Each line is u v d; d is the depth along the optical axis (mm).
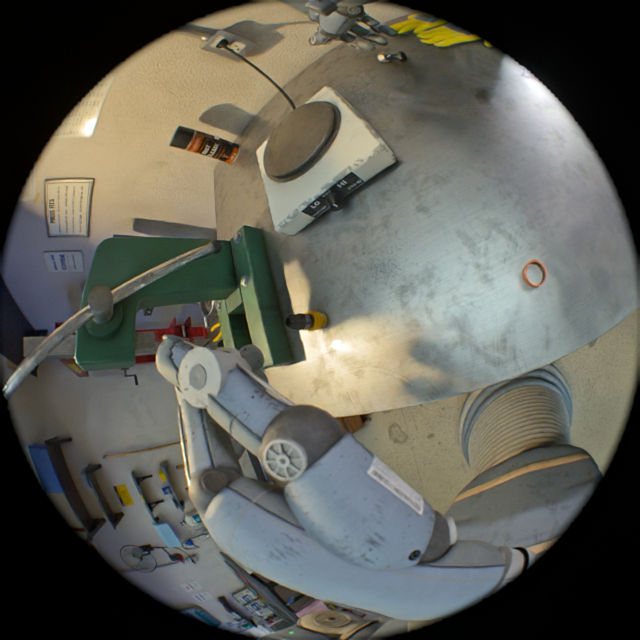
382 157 223
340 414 318
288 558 50
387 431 1211
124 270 247
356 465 74
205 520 64
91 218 510
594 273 102
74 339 176
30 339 111
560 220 125
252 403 93
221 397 92
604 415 350
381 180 263
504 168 158
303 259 356
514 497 230
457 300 216
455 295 217
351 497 64
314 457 74
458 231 209
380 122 251
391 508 61
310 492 67
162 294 291
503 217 173
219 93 359
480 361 200
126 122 286
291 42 250
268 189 335
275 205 322
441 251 224
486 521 231
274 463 74
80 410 1022
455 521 297
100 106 165
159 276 252
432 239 229
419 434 1085
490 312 193
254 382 105
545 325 151
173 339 118
